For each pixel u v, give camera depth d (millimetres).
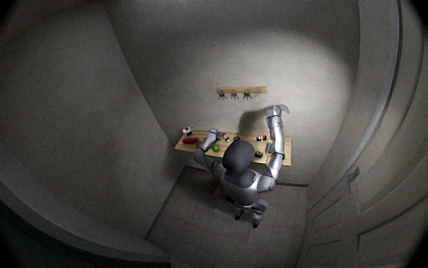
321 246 553
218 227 1358
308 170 1185
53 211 330
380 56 213
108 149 1007
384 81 231
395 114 187
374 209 224
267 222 1253
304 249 793
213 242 1226
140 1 610
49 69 427
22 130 281
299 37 524
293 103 812
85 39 630
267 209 1371
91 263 332
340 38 400
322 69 576
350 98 577
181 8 617
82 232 436
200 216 1511
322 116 767
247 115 1037
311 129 876
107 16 721
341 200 548
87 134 816
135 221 1224
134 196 1257
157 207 1573
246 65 771
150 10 659
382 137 275
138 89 1262
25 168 283
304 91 722
